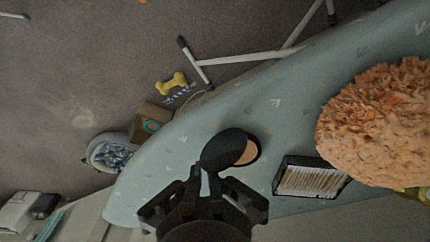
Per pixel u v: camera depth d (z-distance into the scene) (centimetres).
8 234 193.6
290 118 25.8
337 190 33.0
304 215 45.0
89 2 91.7
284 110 25.0
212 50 103.9
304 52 21.5
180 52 105.3
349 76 21.7
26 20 95.2
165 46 103.5
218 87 116.9
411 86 16.7
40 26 99.5
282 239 44.1
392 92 17.1
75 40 103.4
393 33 18.7
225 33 98.2
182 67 110.8
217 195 18.7
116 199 41.6
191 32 98.5
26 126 145.7
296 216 45.8
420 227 33.7
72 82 119.9
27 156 169.0
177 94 118.9
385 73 18.6
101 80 118.2
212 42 101.3
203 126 27.3
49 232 157.8
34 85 122.3
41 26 99.5
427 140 15.3
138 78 116.3
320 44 20.8
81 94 125.3
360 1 79.3
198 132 28.1
